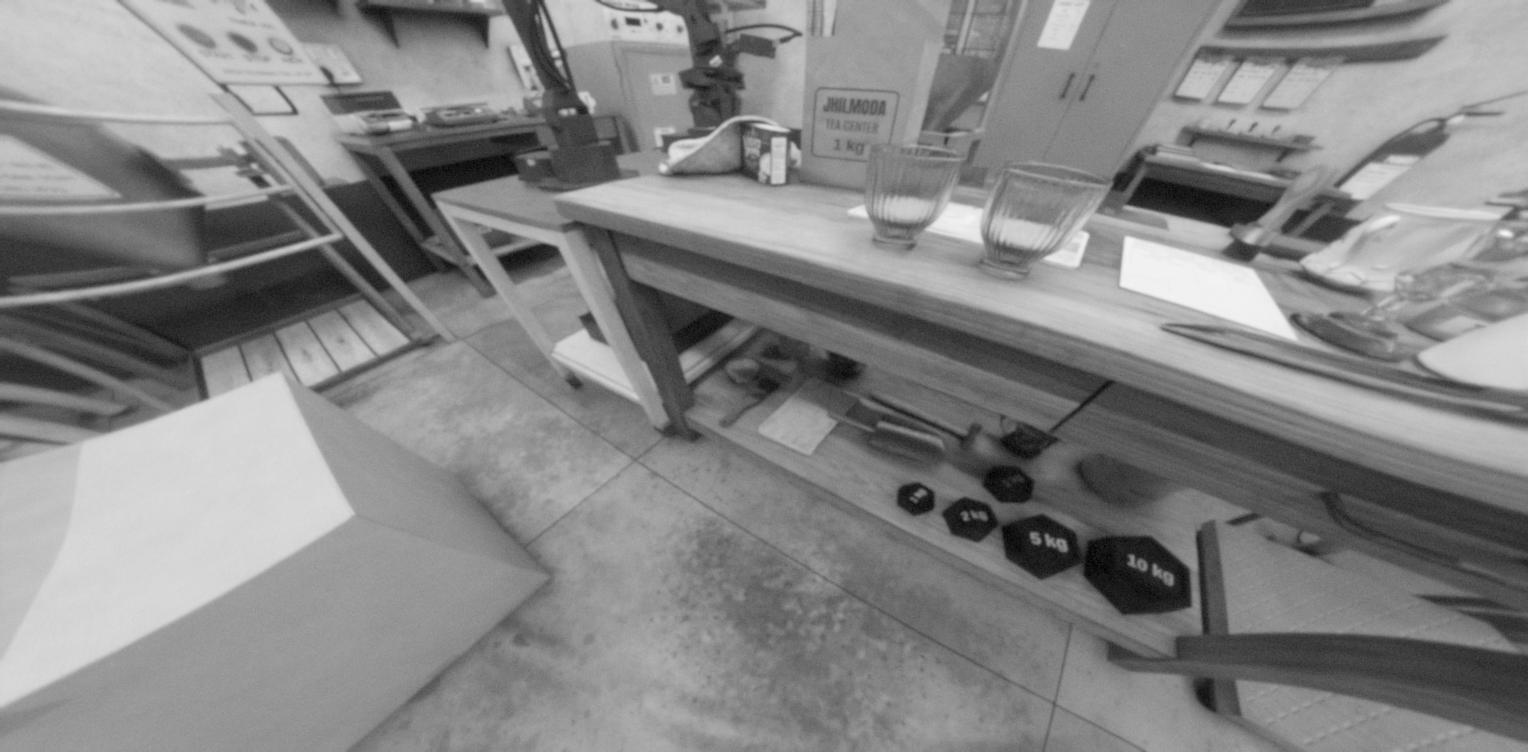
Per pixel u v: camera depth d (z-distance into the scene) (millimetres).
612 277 595
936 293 283
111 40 929
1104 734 543
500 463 974
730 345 1114
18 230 730
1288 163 1566
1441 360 217
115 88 952
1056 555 611
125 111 972
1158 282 314
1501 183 1308
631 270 560
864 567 794
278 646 353
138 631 272
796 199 479
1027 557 611
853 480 787
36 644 269
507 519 849
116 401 1076
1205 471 277
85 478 383
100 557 317
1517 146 1253
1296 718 492
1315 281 345
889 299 309
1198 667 479
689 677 622
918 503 715
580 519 860
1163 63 1374
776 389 1004
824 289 341
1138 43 1372
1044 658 646
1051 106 1707
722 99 528
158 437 435
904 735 556
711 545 825
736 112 569
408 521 465
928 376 385
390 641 477
